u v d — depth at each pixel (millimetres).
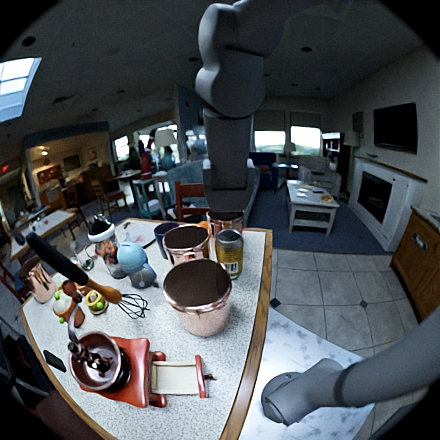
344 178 3045
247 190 260
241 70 103
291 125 4097
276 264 1410
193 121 3635
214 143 191
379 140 1444
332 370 102
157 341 234
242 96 127
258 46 84
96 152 4796
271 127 4340
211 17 55
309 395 73
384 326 532
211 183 250
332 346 213
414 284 528
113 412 71
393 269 942
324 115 3488
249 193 267
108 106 2811
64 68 648
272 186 3162
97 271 410
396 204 1053
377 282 910
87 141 4556
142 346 160
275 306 1004
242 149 198
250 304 312
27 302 206
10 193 3049
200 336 246
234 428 79
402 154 1021
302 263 1369
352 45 587
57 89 971
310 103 3467
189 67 1959
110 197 2425
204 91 132
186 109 3222
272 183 3124
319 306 918
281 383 163
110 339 132
